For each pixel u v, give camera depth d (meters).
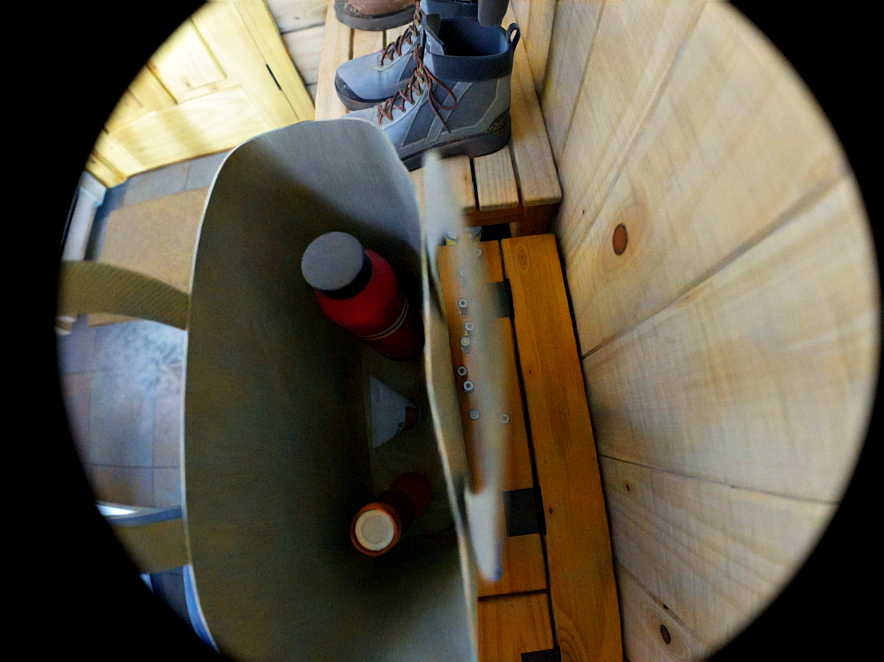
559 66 0.435
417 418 0.446
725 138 0.181
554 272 0.531
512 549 0.432
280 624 0.223
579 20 0.345
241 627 0.190
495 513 0.072
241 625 0.191
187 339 0.215
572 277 0.509
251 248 0.297
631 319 0.337
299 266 0.371
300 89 1.000
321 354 0.417
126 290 0.177
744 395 0.194
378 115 0.459
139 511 0.660
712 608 0.222
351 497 0.420
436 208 0.134
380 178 0.302
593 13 0.309
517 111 0.542
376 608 0.304
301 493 0.315
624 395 0.373
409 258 0.429
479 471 0.460
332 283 0.265
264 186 0.297
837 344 0.129
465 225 0.080
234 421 0.247
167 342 1.009
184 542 0.178
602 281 0.399
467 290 0.068
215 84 0.953
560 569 0.423
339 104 0.561
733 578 0.201
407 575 0.361
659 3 0.207
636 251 0.310
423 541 0.434
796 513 0.152
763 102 0.148
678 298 0.261
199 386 0.219
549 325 0.509
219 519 0.209
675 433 0.276
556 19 0.412
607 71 0.308
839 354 0.129
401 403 0.394
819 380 0.141
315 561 0.303
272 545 0.255
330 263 0.269
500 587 0.420
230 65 0.891
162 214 1.127
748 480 0.192
